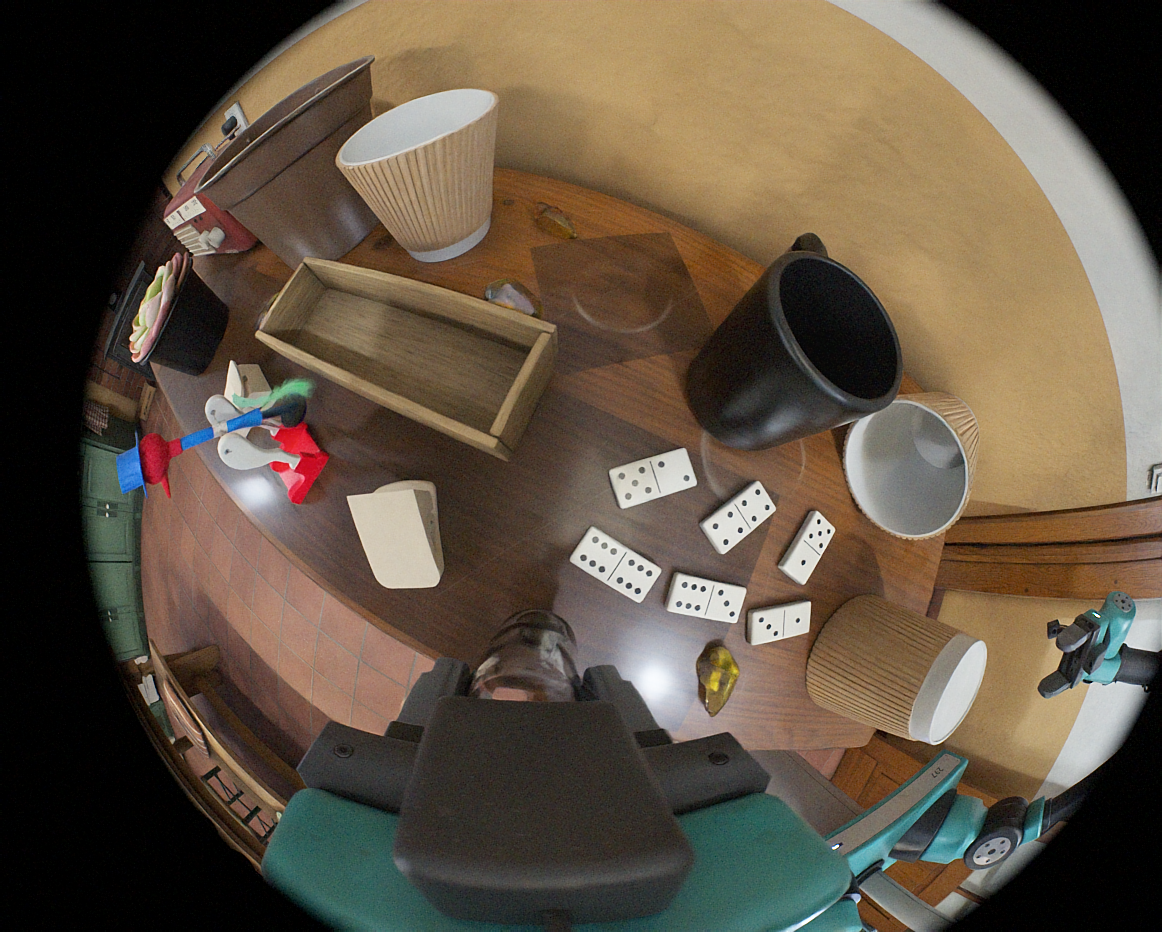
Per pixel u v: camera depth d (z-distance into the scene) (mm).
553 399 199
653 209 257
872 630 178
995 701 609
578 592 188
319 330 166
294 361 157
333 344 168
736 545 209
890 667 146
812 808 372
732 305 234
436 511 175
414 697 66
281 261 163
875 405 117
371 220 176
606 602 190
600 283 216
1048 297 103
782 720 199
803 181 171
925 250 164
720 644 199
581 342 207
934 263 168
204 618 540
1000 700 588
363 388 136
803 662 208
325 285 164
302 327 162
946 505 181
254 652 630
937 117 62
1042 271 92
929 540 249
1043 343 138
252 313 153
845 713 171
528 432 194
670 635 194
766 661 203
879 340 138
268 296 158
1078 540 473
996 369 206
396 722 53
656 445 208
